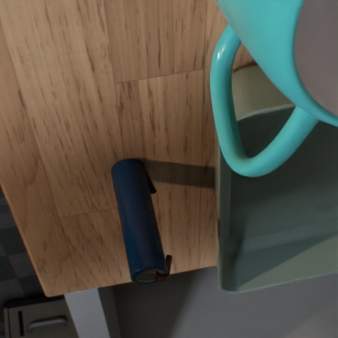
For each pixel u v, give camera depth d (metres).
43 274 0.458
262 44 0.166
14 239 2.154
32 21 0.281
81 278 0.473
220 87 0.265
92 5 0.280
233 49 0.265
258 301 1.076
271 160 0.231
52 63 0.302
